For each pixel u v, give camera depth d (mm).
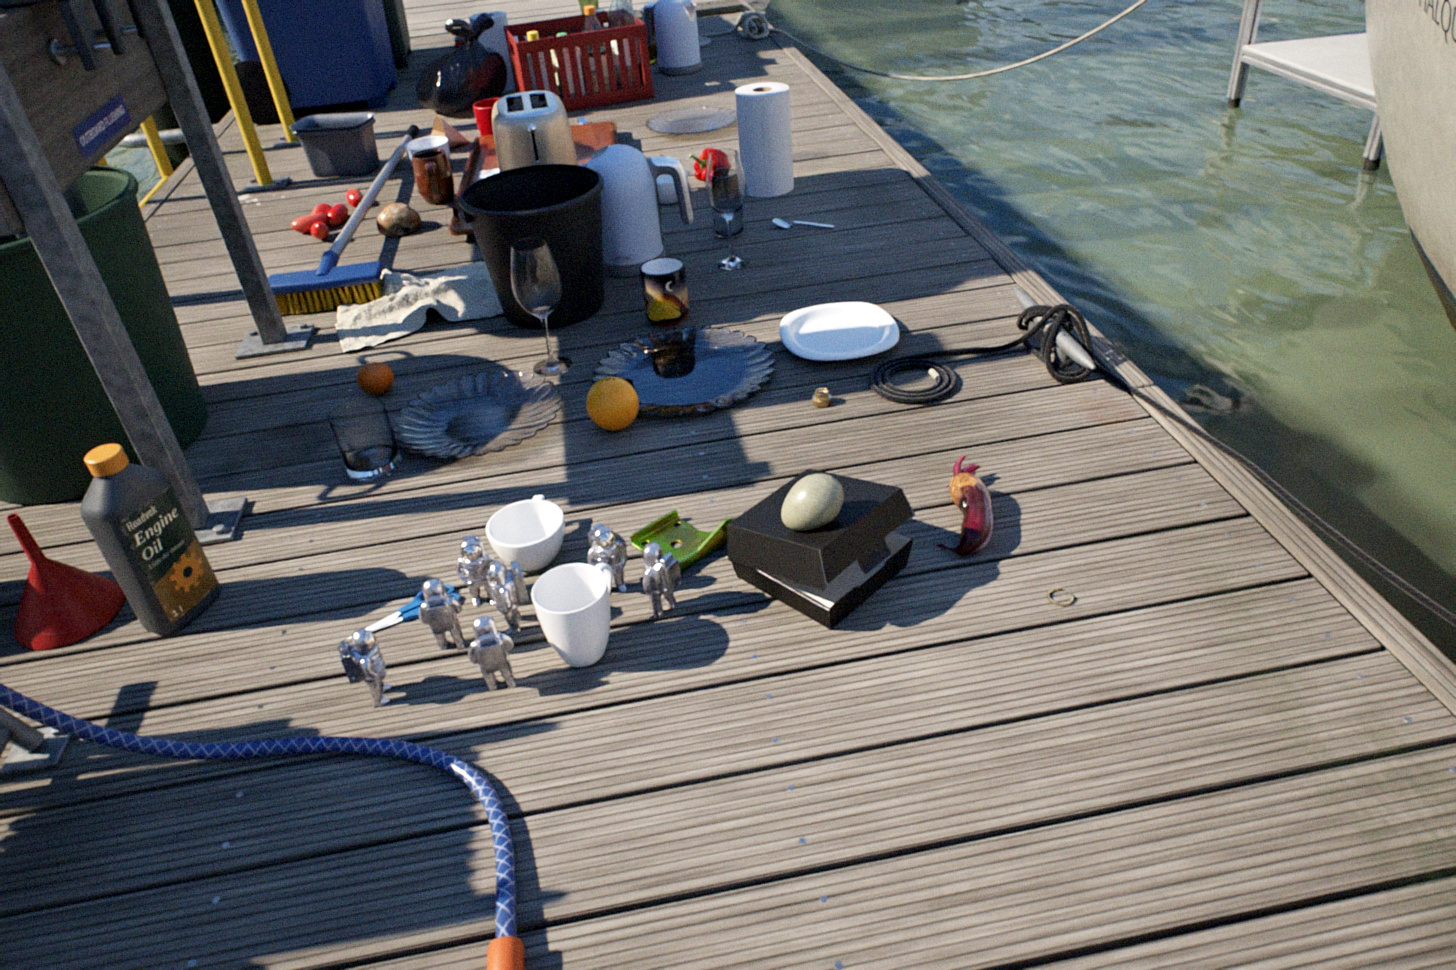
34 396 1444
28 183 1161
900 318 1835
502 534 1344
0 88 1113
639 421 1613
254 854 998
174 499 1244
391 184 2720
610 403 1539
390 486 1516
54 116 1299
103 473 1169
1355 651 1103
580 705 1126
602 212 2019
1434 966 820
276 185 2762
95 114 1410
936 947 866
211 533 1437
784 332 1775
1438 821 926
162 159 3083
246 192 2761
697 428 1582
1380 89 2800
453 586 1304
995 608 1200
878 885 918
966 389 1614
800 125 2865
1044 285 1899
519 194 1972
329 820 1025
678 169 2031
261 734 1128
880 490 1223
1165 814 954
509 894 916
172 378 1604
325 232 2368
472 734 1104
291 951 910
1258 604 1171
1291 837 924
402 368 1830
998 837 948
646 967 872
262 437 1667
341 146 2755
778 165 2373
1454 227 2260
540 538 1364
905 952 864
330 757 1102
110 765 1108
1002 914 885
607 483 1478
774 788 1013
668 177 2457
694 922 902
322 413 1715
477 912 927
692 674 1151
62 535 1479
